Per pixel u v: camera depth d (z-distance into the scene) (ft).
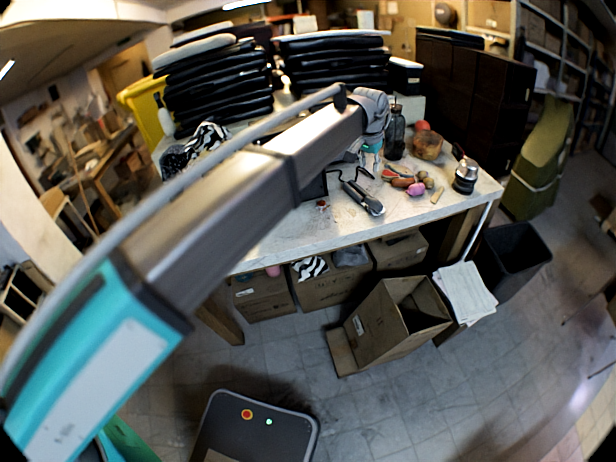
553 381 2.276
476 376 3.019
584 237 4.246
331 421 3.011
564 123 3.285
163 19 10.249
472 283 3.133
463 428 2.416
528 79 2.141
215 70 2.960
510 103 2.321
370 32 2.969
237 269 2.351
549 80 4.420
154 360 0.598
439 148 3.095
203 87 2.951
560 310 3.228
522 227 3.363
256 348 4.099
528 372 2.670
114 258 0.580
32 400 0.216
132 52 14.625
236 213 0.774
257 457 2.070
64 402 0.298
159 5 9.084
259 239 0.920
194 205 0.758
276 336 4.247
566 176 6.340
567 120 3.205
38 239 2.807
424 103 3.724
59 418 0.266
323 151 1.135
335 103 1.289
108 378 0.445
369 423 2.894
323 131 1.093
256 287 4.062
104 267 0.566
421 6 7.567
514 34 3.019
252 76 3.268
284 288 3.996
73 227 6.040
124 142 7.258
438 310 3.107
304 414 2.515
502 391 2.636
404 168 2.978
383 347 2.888
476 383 2.927
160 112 3.435
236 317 4.606
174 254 0.620
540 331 3.129
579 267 3.708
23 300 2.323
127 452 0.513
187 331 0.691
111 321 0.453
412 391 3.152
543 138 3.830
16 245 2.221
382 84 3.624
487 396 2.682
